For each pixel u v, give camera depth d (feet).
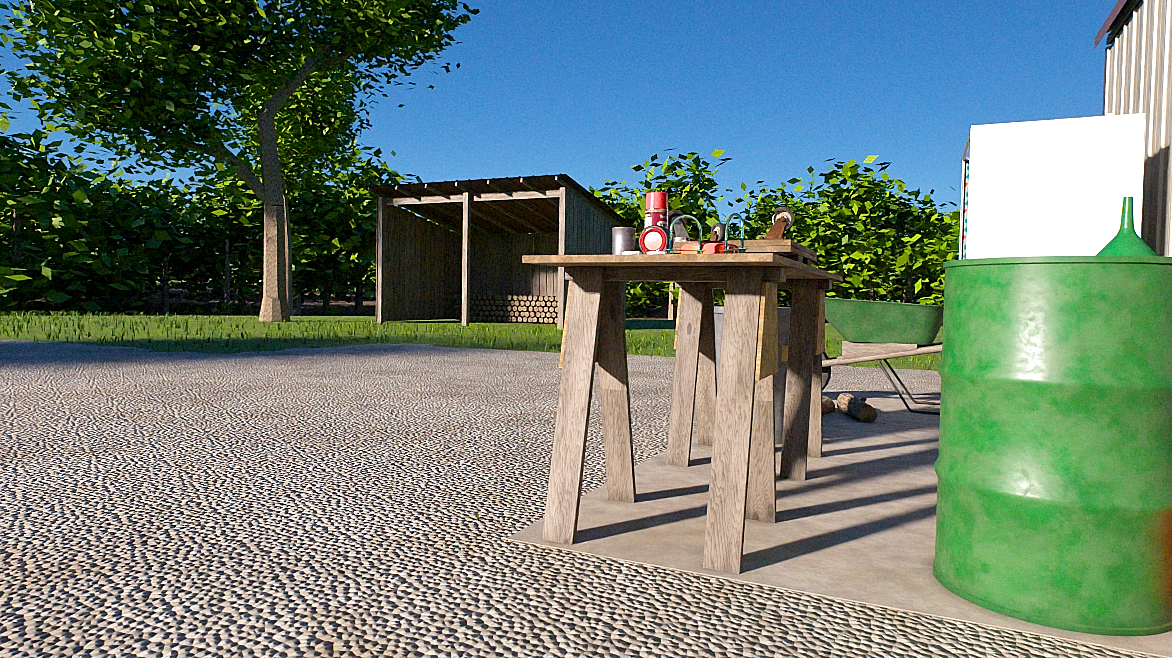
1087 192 15.430
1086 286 4.629
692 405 9.278
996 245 16.151
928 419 13.300
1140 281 4.571
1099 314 4.609
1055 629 4.716
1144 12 17.767
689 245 6.162
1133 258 4.554
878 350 14.479
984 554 5.043
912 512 7.316
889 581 5.481
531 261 6.196
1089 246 15.438
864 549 6.186
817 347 8.868
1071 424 4.680
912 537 6.529
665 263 5.902
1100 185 15.333
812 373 9.624
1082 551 4.674
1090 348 4.630
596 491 7.896
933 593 5.268
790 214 7.230
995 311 4.974
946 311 5.503
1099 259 4.589
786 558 5.934
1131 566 4.634
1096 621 4.663
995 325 4.974
